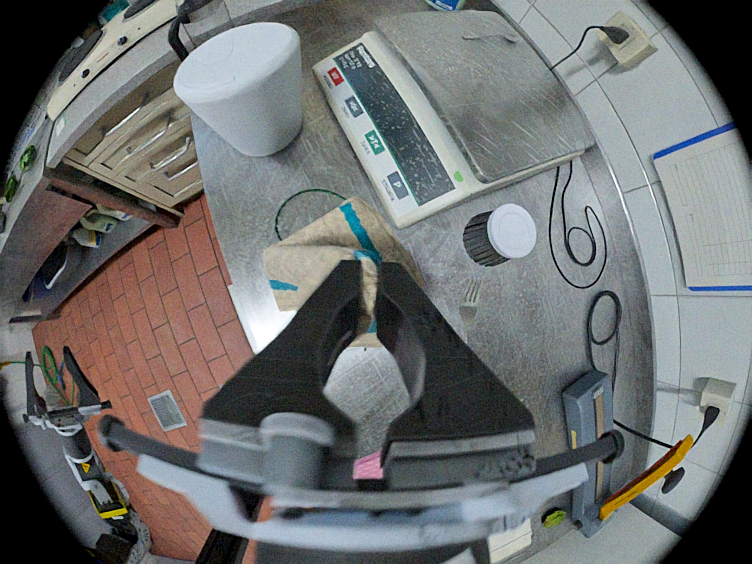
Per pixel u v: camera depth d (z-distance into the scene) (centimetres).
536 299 40.7
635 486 23.7
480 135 29.0
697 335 26.9
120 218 90.0
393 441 6.7
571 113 30.7
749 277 12.4
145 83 38.6
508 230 31.3
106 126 41.2
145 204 96.7
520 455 6.5
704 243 21.7
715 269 20.3
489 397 7.7
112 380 111.6
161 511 111.7
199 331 118.6
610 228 42.1
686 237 25.4
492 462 6.4
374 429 38.2
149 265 115.5
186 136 69.3
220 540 30.5
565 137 30.4
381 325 12.0
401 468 6.3
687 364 29.8
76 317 108.0
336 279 11.4
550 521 40.1
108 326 111.8
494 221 30.9
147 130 55.0
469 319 39.3
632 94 24.6
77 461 16.6
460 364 8.7
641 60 17.9
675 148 21.2
